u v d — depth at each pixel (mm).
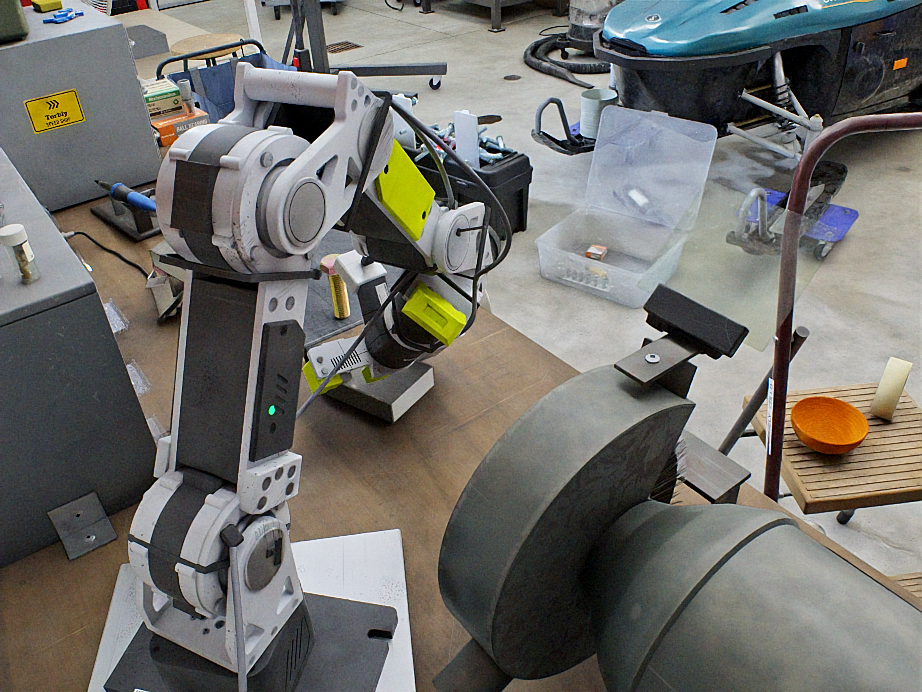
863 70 2728
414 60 5022
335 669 514
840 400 1282
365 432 737
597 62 4789
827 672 306
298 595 485
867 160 3409
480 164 2823
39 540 632
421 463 699
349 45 5428
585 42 4704
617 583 380
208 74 3219
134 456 653
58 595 598
